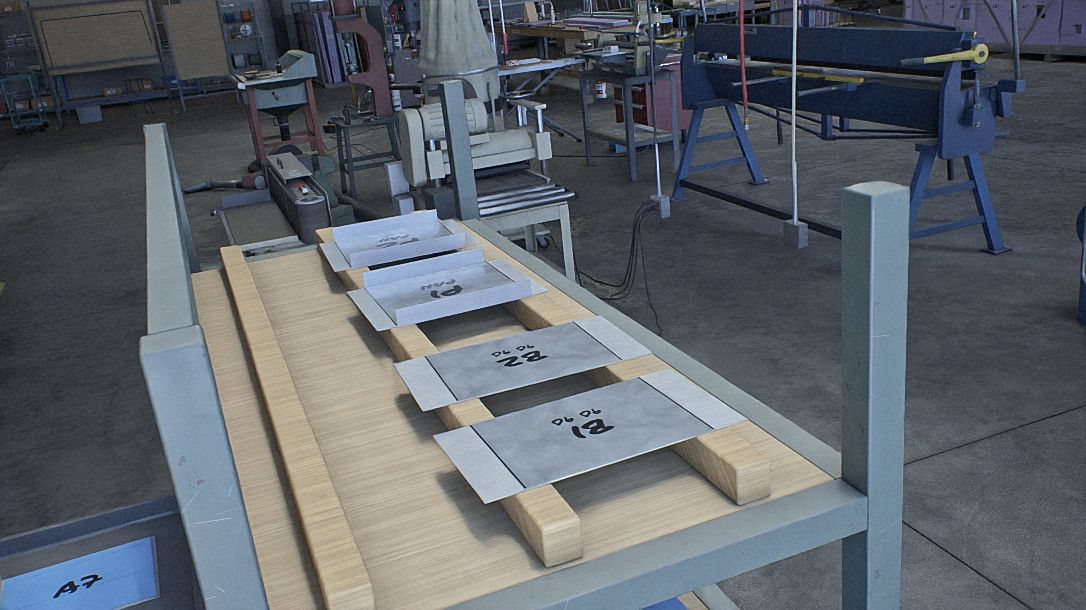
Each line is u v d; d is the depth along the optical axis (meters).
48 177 10.779
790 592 2.657
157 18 18.131
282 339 1.421
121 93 17.803
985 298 4.541
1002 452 3.234
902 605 2.561
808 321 4.496
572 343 1.177
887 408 0.848
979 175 4.943
